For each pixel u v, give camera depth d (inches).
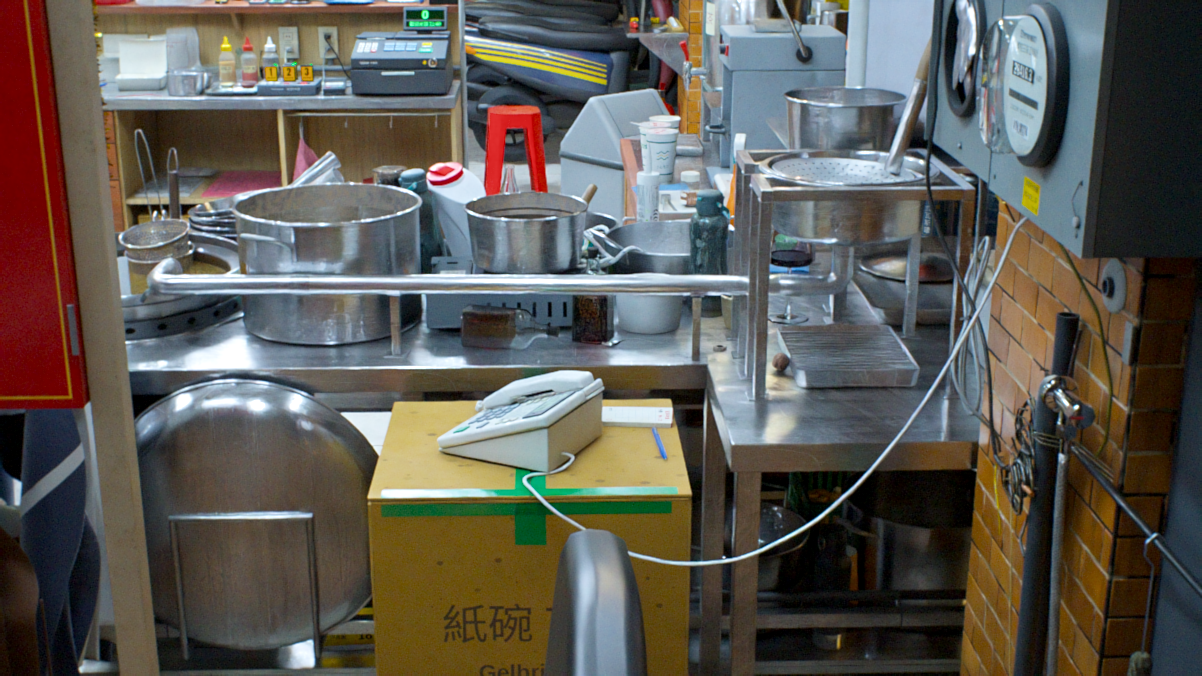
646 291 109.02
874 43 120.62
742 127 154.53
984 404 93.76
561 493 90.28
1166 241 60.44
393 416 102.66
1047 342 81.68
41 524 99.78
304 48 243.23
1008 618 89.19
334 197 125.25
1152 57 58.14
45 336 70.03
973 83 75.29
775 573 122.12
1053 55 61.79
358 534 110.43
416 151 248.95
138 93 227.09
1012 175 69.47
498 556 91.10
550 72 333.00
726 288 108.46
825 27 158.96
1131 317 69.91
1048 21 62.49
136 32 241.64
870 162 109.84
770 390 105.09
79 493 100.81
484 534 90.62
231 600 111.73
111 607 104.75
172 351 113.28
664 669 93.83
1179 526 70.36
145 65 233.47
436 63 222.90
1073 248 61.42
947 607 119.24
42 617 95.40
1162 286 68.49
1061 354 76.38
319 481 108.84
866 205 101.09
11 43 65.89
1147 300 68.67
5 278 69.12
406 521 90.20
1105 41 57.90
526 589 91.84
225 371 109.55
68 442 99.50
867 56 121.33
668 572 91.78
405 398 111.37
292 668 119.88
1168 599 71.69
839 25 233.28
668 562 88.54
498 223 116.43
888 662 121.29
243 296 117.37
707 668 119.12
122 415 72.19
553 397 96.16
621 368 110.42
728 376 107.90
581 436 96.40
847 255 107.08
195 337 116.55
